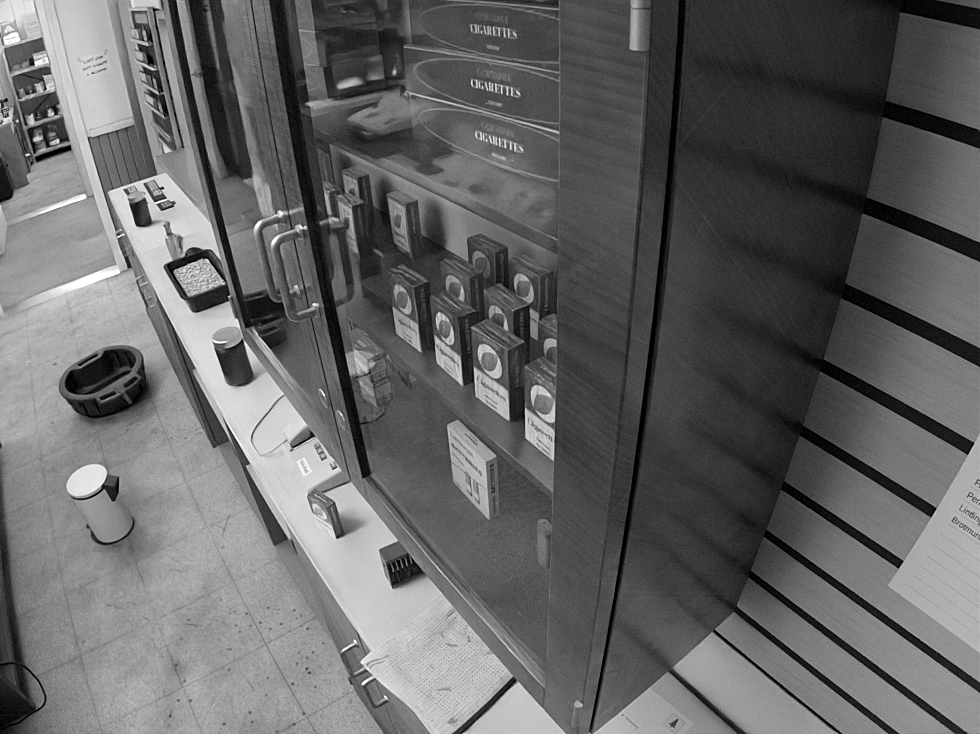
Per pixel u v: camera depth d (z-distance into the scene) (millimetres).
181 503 2419
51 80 6778
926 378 451
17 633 1872
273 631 1952
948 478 458
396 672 927
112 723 1640
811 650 661
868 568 558
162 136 2834
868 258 460
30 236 4952
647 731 835
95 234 4820
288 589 2090
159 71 2343
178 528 2311
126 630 1926
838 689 643
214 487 2492
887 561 538
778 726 755
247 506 2407
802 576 638
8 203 5839
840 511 568
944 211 394
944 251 405
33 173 6689
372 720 1704
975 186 368
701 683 874
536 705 882
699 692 888
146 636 1912
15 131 6388
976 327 402
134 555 2196
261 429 1416
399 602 1041
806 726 707
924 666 529
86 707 1674
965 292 401
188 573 2137
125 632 1919
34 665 1776
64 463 2608
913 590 518
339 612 1119
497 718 868
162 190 2833
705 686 868
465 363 674
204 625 1961
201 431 2778
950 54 345
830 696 656
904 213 421
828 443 556
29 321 3698
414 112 615
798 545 628
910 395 468
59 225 5091
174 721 1668
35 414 2903
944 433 452
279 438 1389
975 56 332
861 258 465
